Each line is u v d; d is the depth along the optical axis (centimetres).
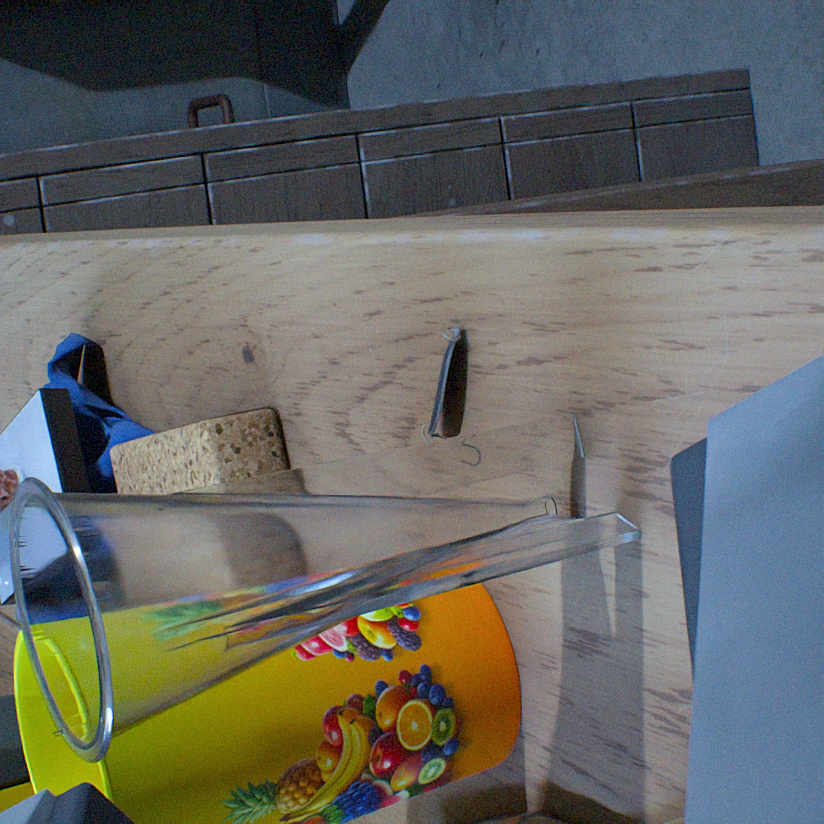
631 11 192.3
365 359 58.3
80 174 147.6
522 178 166.3
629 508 46.6
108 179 148.7
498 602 53.5
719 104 175.8
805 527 5.1
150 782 47.4
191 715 48.3
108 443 77.4
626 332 45.4
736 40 178.1
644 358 44.9
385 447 58.1
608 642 48.6
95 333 81.5
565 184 168.4
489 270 50.6
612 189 154.5
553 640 51.1
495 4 215.5
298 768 49.7
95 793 7.3
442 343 53.7
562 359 48.2
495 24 216.3
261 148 154.7
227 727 48.7
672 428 44.4
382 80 243.3
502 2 214.1
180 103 241.8
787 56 171.9
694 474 6.2
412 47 234.7
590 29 199.5
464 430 53.5
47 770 53.9
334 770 50.3
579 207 151.0
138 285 75.5
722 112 176.0
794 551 5.1
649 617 46.7
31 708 53.7
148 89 239.7
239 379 67.7
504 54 215.8
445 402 54.2
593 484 47.9
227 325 67.8
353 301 58.3
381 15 240.3
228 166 153.4
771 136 176.3
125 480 72.0
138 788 47.3
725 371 42.1
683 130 174.0
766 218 42.1
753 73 176.8
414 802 61.0
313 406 62.4
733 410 6.3
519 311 49.6
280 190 155.7
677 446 44.3
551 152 167.5
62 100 234.4
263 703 49.3
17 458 77.8
